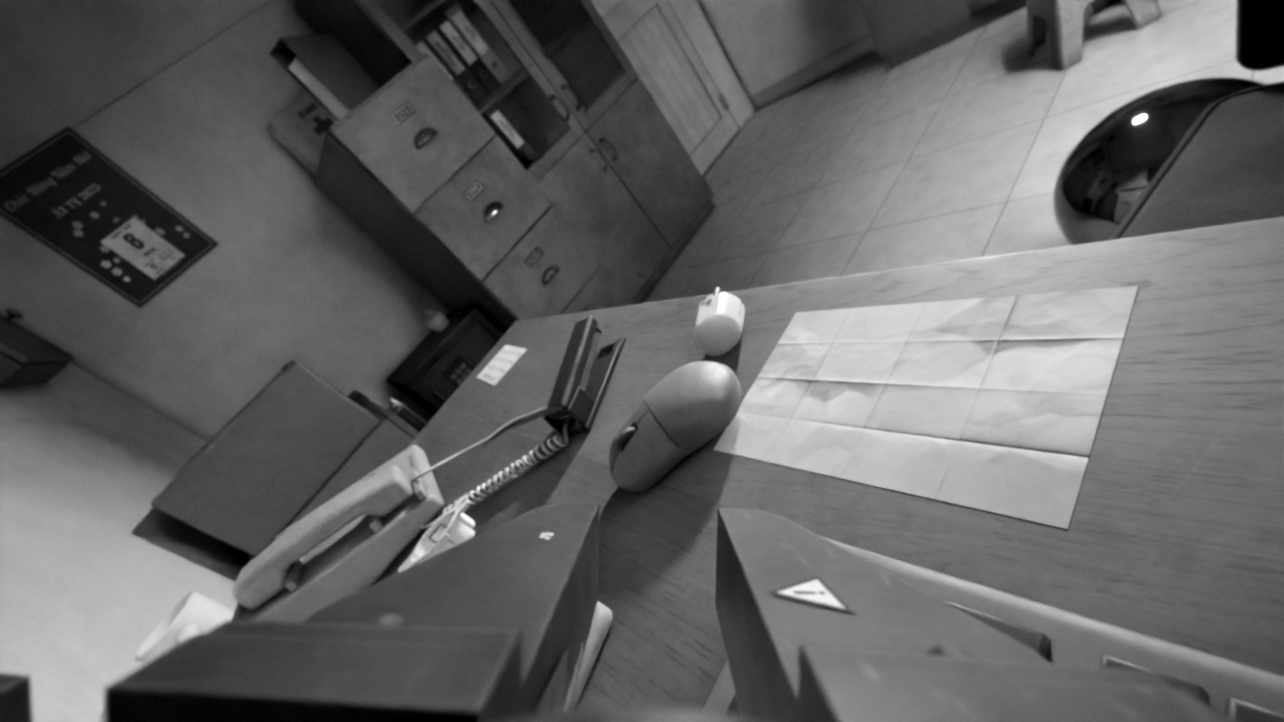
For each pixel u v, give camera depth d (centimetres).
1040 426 20.7
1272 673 12.4
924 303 29.2
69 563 73.0
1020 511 19.1
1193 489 16.4
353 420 109.7
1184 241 22.0
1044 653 14.9
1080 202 85.2
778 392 32.1
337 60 175.9
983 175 150.5
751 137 317.3
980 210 141.3
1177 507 16.4
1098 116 136.5
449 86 171.6
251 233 191.7
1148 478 17.3
